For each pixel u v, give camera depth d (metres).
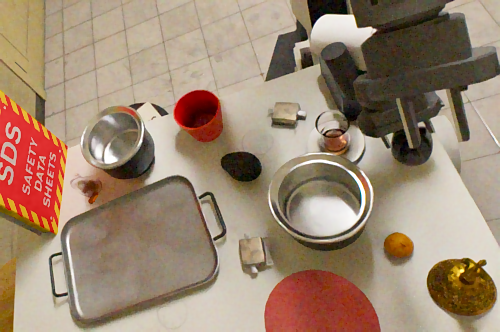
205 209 0.990
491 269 0.717
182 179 1.038
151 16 2.429
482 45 1.577
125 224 1.063
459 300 0.689
